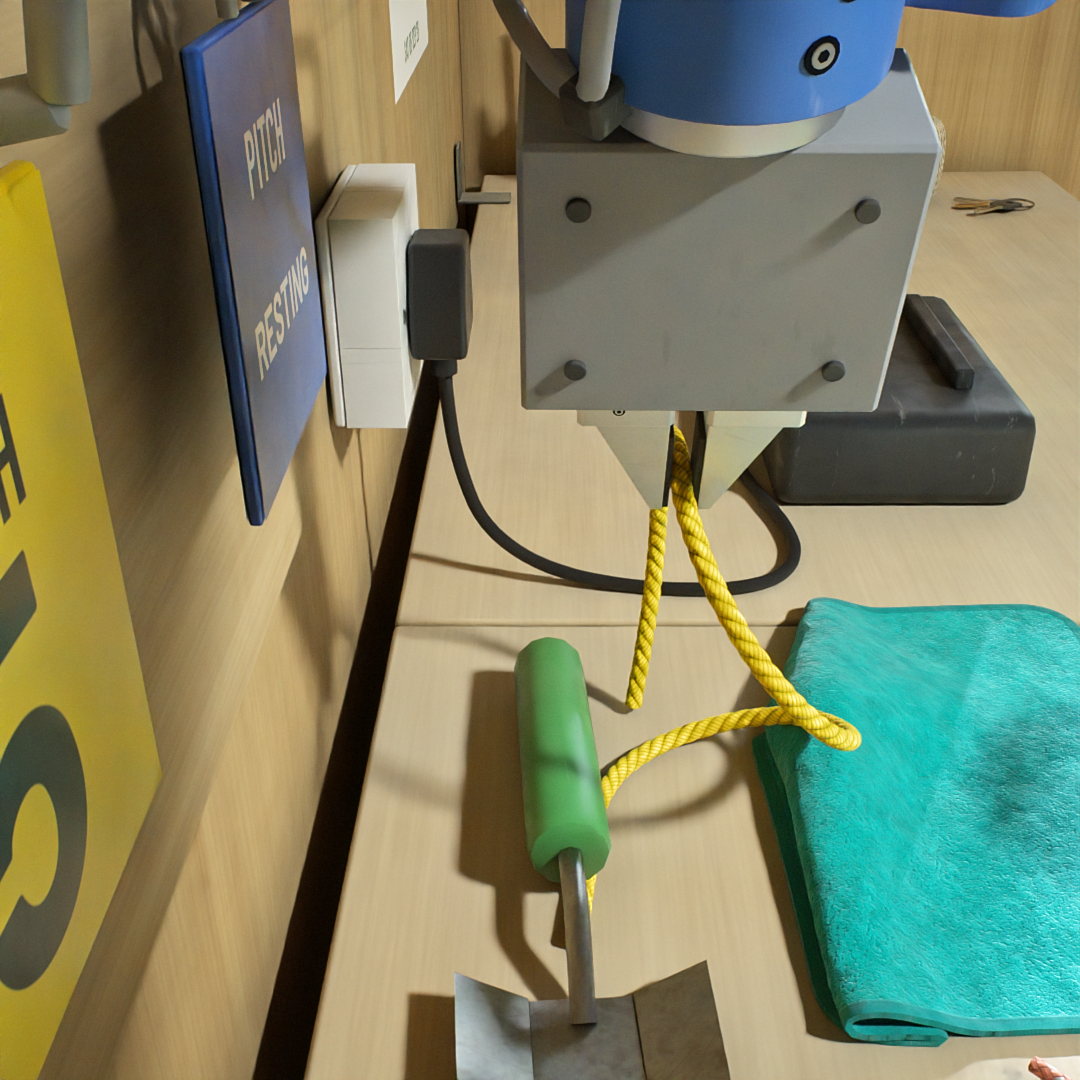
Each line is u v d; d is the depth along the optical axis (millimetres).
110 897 169
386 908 429
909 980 391
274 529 364
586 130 281
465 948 414
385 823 465
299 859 469
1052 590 598
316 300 311
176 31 273
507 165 1289
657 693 531
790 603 590
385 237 489
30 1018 144
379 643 677
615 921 424
